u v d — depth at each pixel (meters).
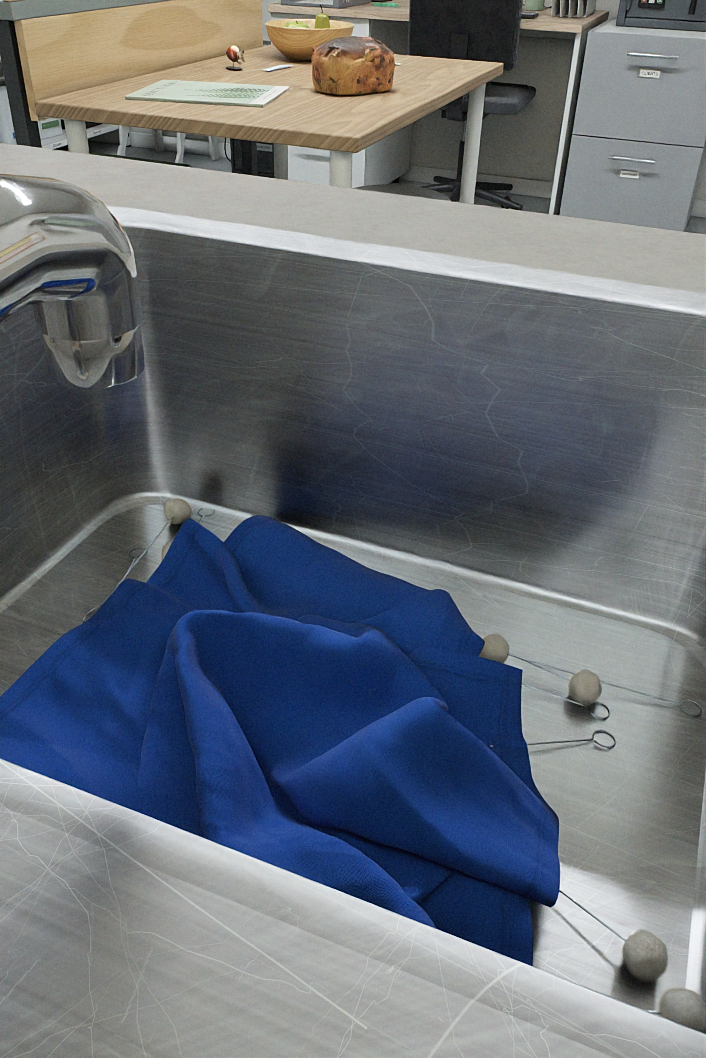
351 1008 0.141
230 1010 0.140
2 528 0.469
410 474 0.490
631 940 0.316
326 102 1.699
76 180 0.568
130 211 0.503
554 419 0.443
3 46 1.628
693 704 0.426
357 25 3.318
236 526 0.540
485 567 0.500
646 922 0.333
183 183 0.568
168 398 0.529
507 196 3.758
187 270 0.483
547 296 0.416
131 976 0.144
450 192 3.996
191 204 0.529
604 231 0.503
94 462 0.531
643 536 0.454
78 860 0.162
